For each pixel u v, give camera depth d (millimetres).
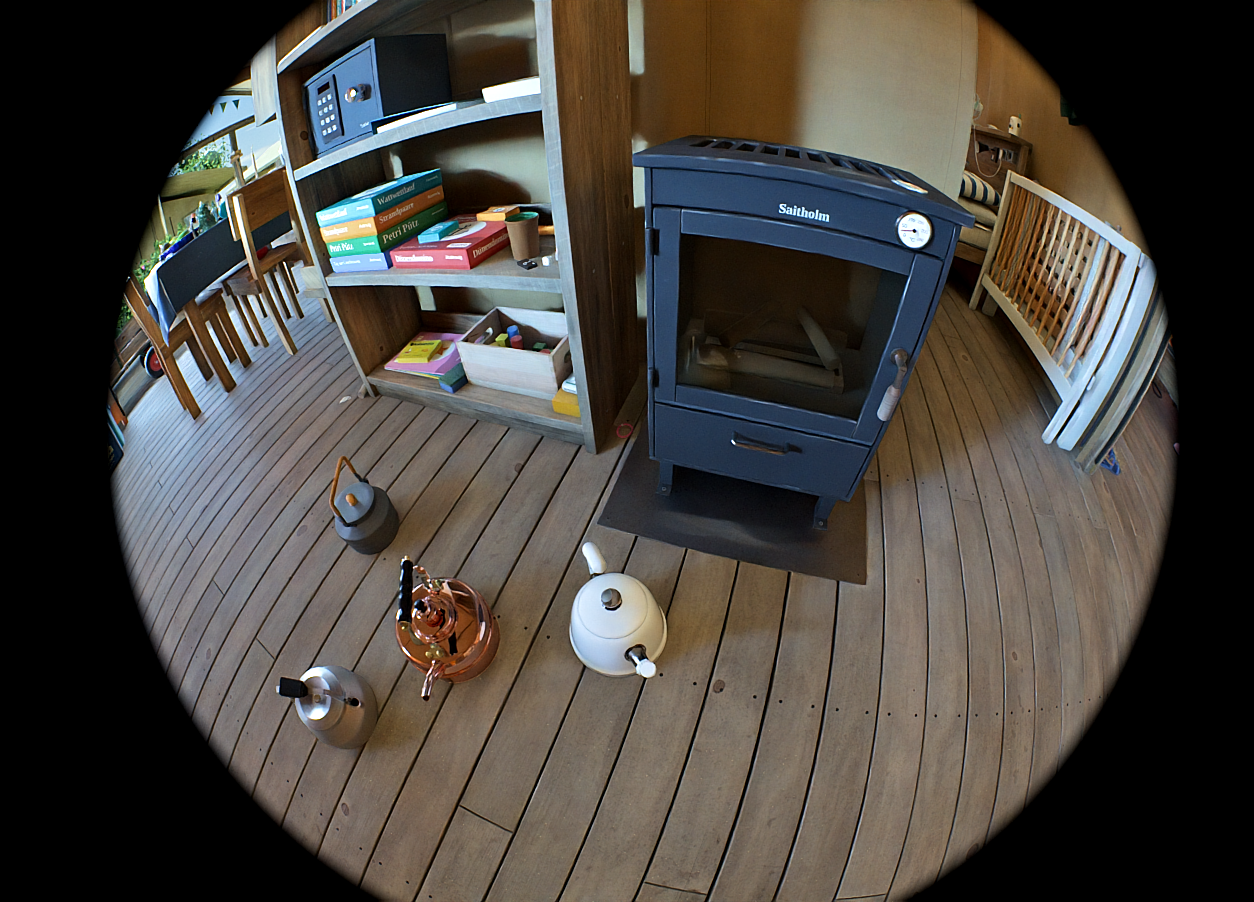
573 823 461
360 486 822
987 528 817
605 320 912
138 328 1311
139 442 1109
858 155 710
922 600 713
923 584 739
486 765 525
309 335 1649
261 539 819
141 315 778
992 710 499
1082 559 682
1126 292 563
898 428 1087
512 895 343
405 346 1268
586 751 558
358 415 1181
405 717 568
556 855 414
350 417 1175
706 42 644
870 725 548
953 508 873
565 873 389
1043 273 1049
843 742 535
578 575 809
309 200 780
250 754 398
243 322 1537
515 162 969
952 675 581
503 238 872
